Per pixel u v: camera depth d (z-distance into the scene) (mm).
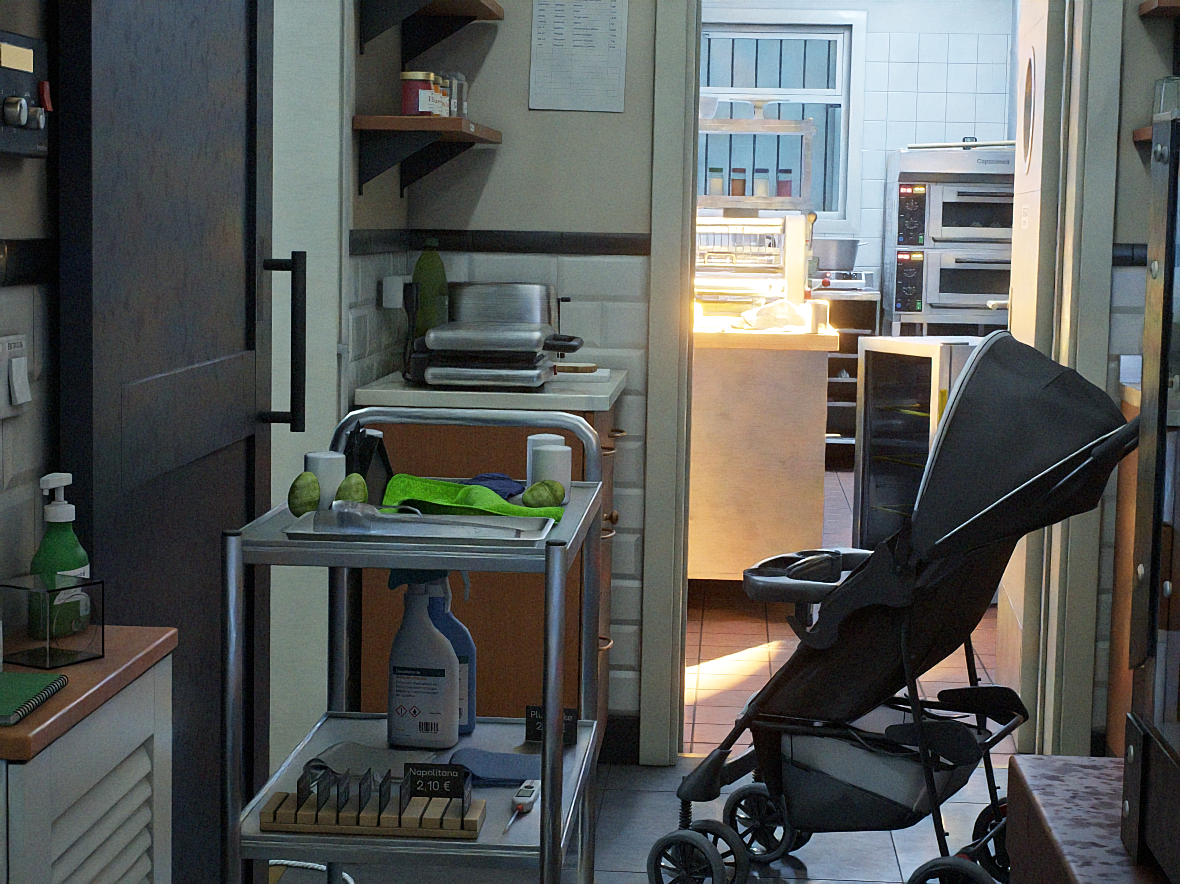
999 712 4032
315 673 4142
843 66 11389
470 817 2614
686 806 3939
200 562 2864
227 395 2950
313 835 2610
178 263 2710
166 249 2651
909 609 3745
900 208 10607
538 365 4248
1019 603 5232
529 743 3087
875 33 11279
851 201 11365
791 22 11294
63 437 2334
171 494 2706
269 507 3237
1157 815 1396
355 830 2617
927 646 3764
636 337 4910
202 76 2805
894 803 3816
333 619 3214
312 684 4145
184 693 2798
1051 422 3651
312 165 4047
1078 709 4912
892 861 4283
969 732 3737
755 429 6687
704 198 8657
